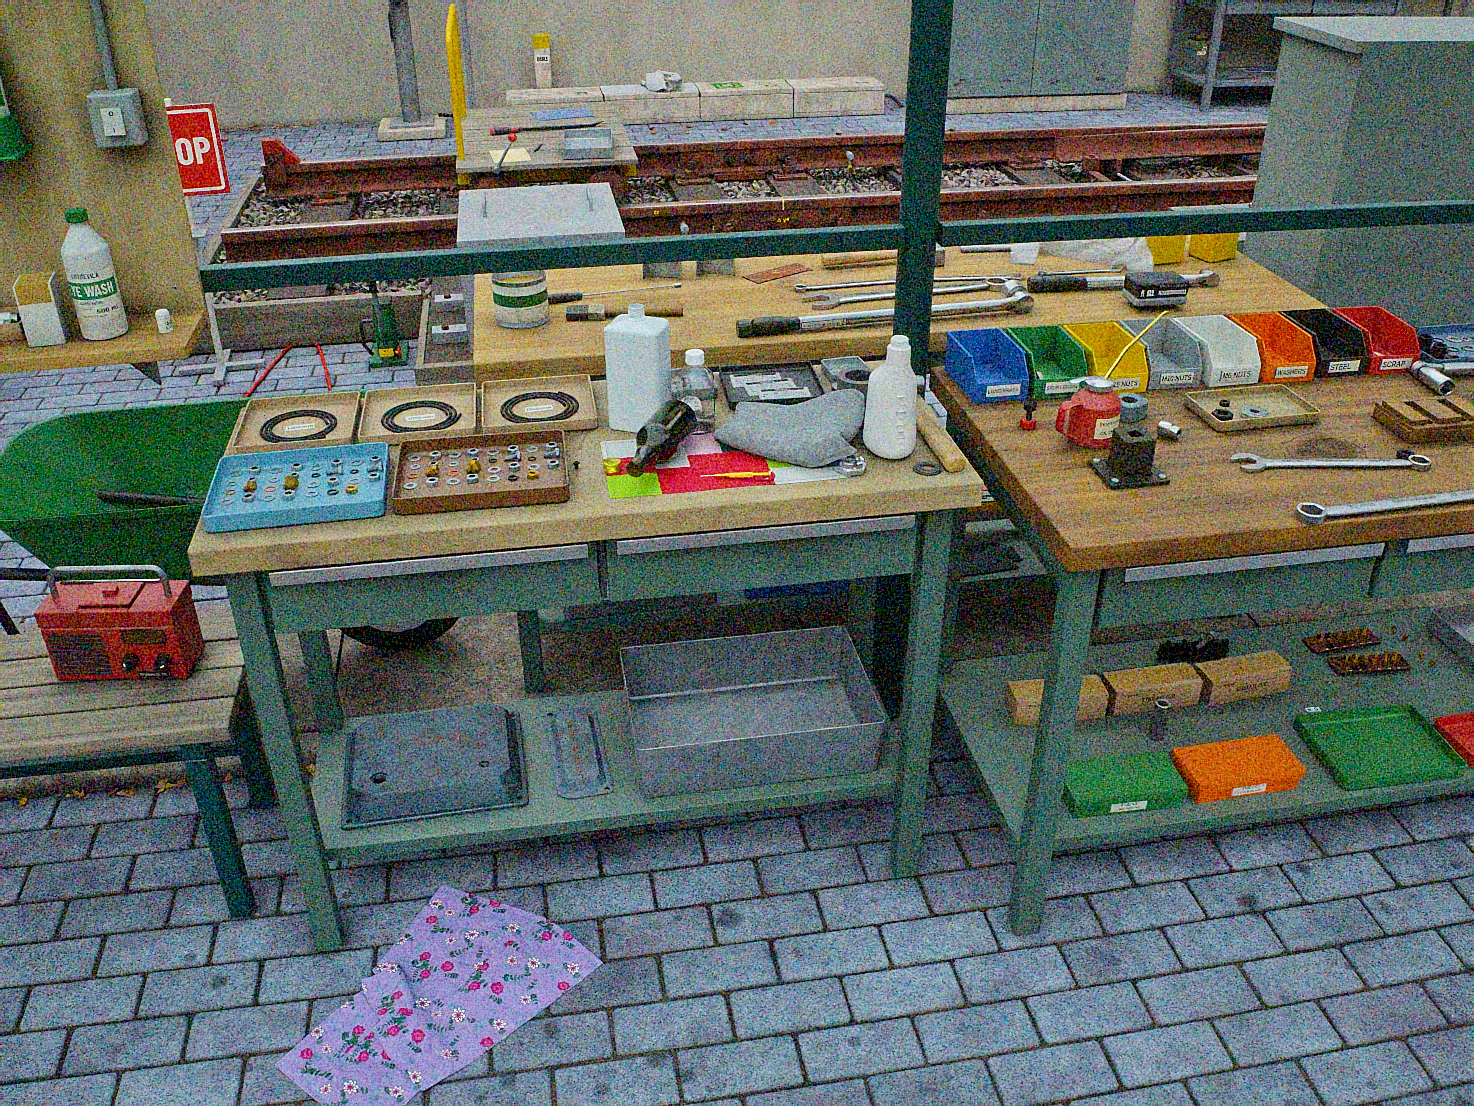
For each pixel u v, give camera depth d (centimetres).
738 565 201.6
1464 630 281.8
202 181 424.2
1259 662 262.4
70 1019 214.4
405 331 482.8
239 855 230.1
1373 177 276.4
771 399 218.9
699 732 249.5
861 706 248.8
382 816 227.8
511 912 236.2
